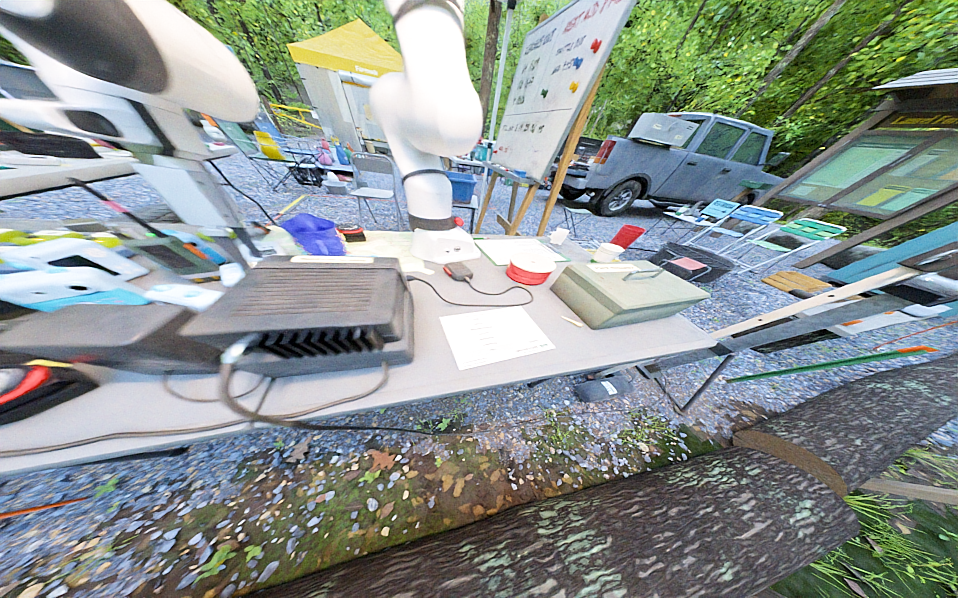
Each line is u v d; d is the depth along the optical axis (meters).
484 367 0.324
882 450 0.742
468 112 0.283
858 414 0.883
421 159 0.396
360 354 0.244
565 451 0.825
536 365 0.341
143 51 0.156
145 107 0.214
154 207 1.399
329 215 2.395
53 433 0.202
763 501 0.577
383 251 0.567
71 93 0.194
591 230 3.353
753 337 0.774
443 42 0.248
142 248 0.302
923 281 0.471
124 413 0.221
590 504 0.574
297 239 0.385
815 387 1.287
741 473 0.655
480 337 0.369
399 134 0.347
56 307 0.274
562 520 0.530
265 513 0.599
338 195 3.026
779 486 0.615
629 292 0.386
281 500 0.626
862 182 2.625
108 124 0.203
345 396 0.264
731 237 4.314
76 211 1.731
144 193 2.182
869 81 7.547
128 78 0.163
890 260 2.395
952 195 2.223
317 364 0.249
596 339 0.408
